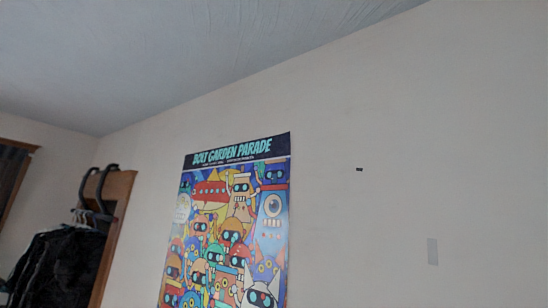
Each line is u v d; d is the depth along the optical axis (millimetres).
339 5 629
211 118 1071
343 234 554
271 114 831
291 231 643
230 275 727
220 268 761
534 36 444
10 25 826
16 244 1693
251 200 766
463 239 421
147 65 982
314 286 560
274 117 817
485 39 492
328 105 691
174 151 1197
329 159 636
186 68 976
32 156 1766
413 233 470
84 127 1906
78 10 731
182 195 1028
